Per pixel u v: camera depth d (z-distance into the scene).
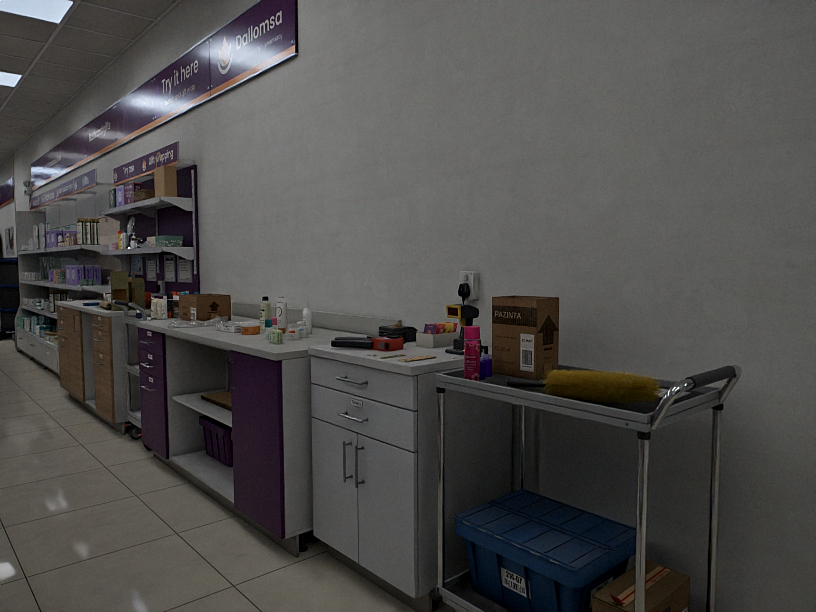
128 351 4.226
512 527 1.882
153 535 2.741
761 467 1.688
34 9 4.821
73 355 5.124
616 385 1.534
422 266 2.721
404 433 2.030
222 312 3.761
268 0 3.625
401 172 2.800
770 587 1.684
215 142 4.332
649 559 1.956
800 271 1.594
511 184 2.315
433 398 2.045
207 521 2.890
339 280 3.224
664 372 1.890
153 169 4.941
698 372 1.810
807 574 1.612
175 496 3.202
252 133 3.897
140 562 2.492
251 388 2.616
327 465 2.403
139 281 4.432
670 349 1.872
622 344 1.995
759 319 1.675
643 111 1.902
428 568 2.067
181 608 2.158
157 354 3.549
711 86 1.743
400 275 2.840
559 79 2.131
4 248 12.379
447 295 2.608
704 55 1.753
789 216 1.607
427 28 2.625
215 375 3.656
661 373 1.898
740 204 1.699
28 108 7.913
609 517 2.060
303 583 2.326
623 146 1.959
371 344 2.344
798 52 1.573
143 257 5.609
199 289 4.662
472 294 2.448
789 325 1.620
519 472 2.241
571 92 2.096
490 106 2.376
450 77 2.534
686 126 1.803
